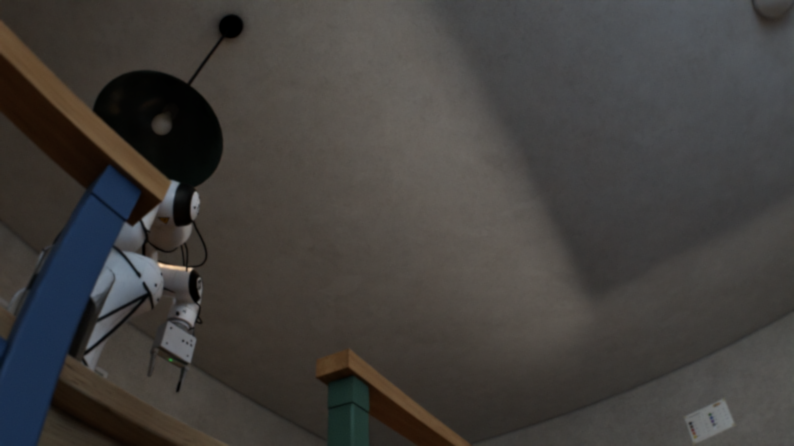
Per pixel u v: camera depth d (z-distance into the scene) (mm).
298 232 2585
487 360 3589
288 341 3279
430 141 2241
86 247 238
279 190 2384
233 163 2254
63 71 1813
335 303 3013
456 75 2015
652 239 2788
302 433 4237
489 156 2315
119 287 701
